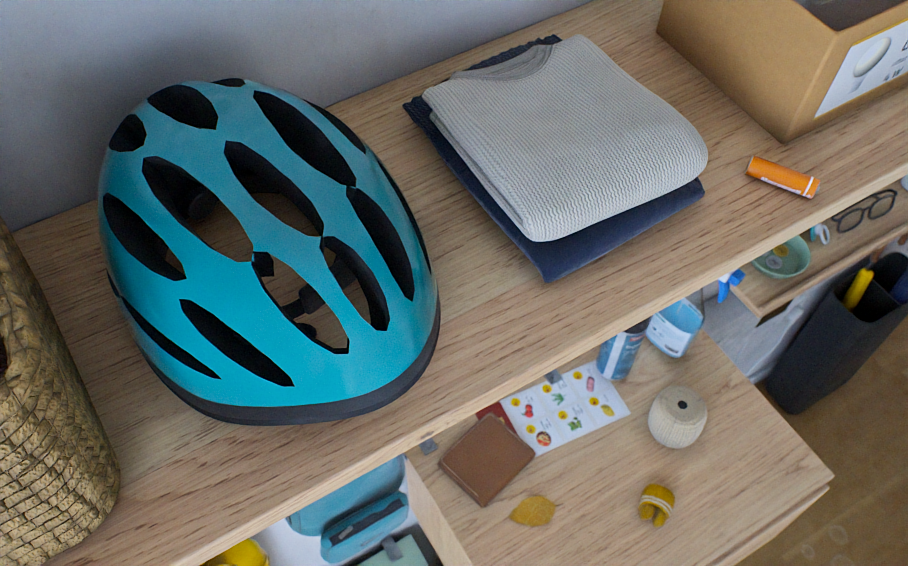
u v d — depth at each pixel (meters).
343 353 0.418
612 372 1.209
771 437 1.180
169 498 0.450
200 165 0.418
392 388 0.445
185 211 0.540
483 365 0.497
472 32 0.648
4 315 0.333
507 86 0.571
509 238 0.552
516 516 1.112
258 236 0.402
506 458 1.140
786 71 0.566
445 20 0.623
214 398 0.452
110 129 0.536
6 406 0.312
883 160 0.593
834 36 0.520
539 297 0.525
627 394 1.218
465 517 1.113
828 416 2.137
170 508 0.447
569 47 0.594
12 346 0.325
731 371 1.240
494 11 0.644
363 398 0.438
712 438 1.179
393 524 1.041
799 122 0.585
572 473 1.148
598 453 1.165
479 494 1.112
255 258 0.401
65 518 0.401
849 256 1.303
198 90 0.447
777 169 0.569
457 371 0.495
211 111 0.451
